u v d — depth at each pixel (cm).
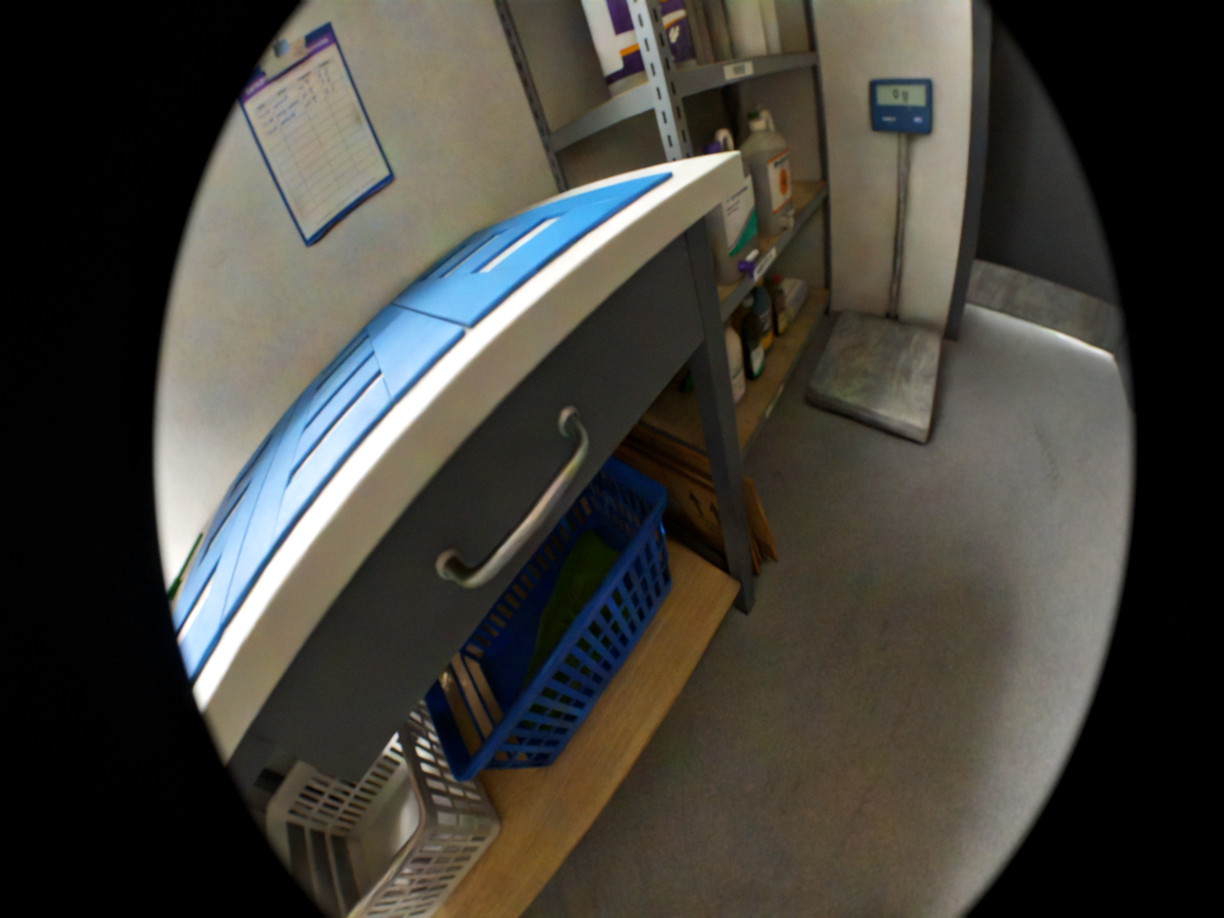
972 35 52.3
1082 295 75.1
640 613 79.1
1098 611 42.4
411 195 59.6
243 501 24.2
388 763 62.5
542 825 55.3
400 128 53.1
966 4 48.4
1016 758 39.6
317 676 15.4
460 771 41.3
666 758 70.9
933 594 69.2
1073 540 54.9
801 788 57.7
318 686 15.4
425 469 16.8
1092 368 75.5
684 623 74.7
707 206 28.6
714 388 44.7
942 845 38.6
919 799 46.2
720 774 65.2
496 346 18.3
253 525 17.2
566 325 21.4
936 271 106.1
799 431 116.1
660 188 27.9
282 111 34.0
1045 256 82.8
